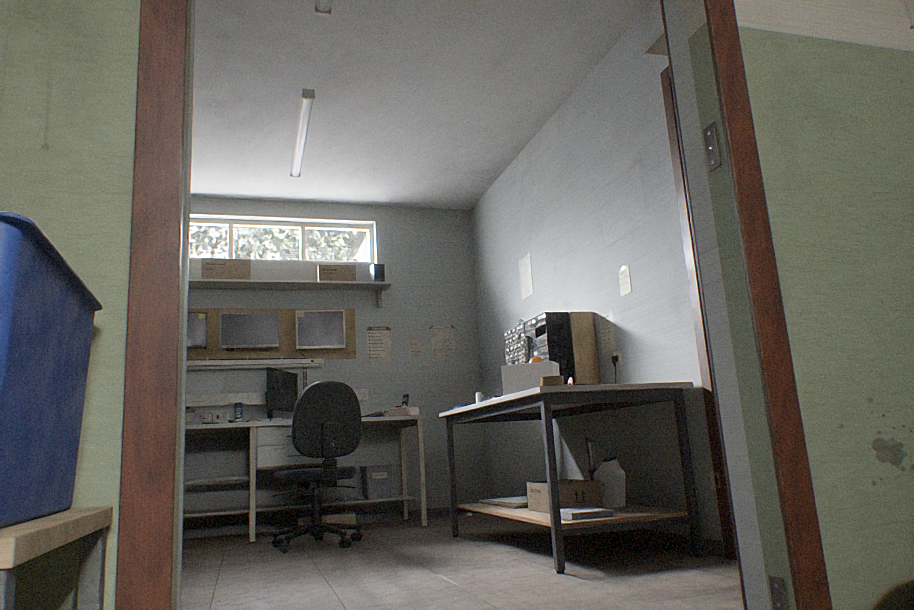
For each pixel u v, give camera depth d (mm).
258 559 3690
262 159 4953
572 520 2928
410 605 2341
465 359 5911
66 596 839
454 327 5944
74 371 778
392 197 5830
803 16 1427
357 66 3848
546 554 3272
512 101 4339
